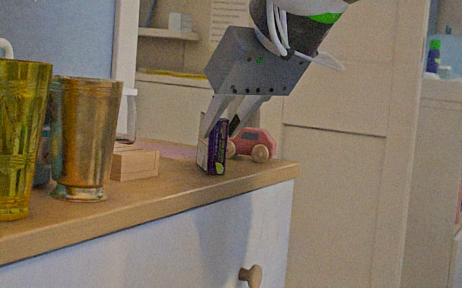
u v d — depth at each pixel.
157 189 0.819
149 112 2.357
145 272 0.773
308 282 2.101
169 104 2.319
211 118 0.931
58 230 0.619
